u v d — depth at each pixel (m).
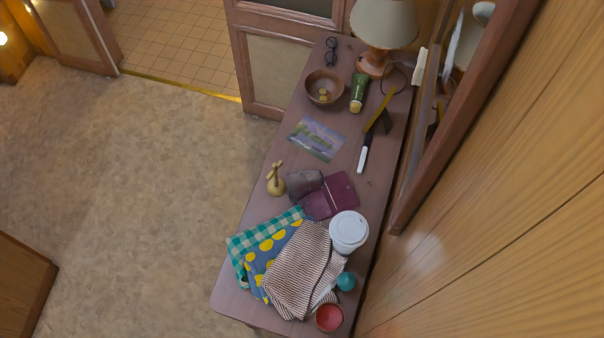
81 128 2.213
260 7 1.527
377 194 1.174
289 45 1.678
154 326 1.746
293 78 1.864
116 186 2.053
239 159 2.125
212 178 2.077
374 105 1.308
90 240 1.920
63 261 1.866
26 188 2.041
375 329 0.685
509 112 0.316
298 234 1.073
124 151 2.145
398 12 1.073
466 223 0.358
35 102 2.306
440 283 0.380
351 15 1.185
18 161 2.117
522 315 0.190
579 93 0.190
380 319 0.670
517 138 0.281
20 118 2.254
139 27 2.563
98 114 2.254
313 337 1.000
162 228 1.957
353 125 1.275
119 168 2.099
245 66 1.877
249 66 1.882
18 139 2.185
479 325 0.245
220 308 1.031
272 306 1.035
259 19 1.582
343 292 1.052
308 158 1.224
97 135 2.191
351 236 0.966
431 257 0.456
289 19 1.527
